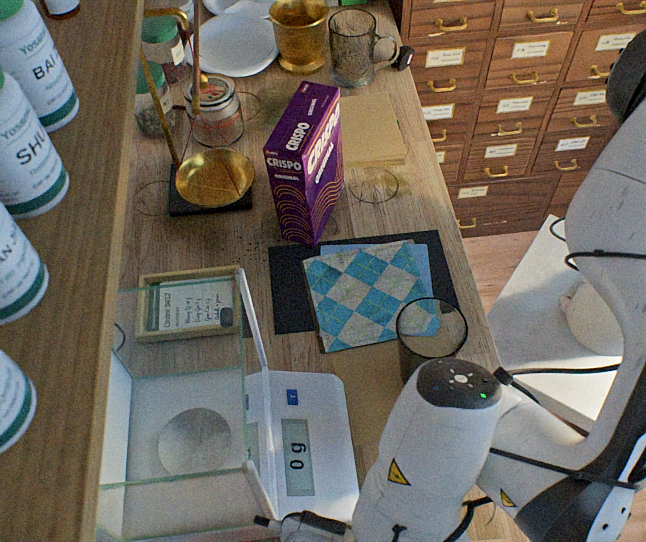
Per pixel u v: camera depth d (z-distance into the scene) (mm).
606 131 1748
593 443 487
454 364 516
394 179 1104
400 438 494
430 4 1346
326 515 731
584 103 1646
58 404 350
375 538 521
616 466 475
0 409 313
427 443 478
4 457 333
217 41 1336
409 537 507
